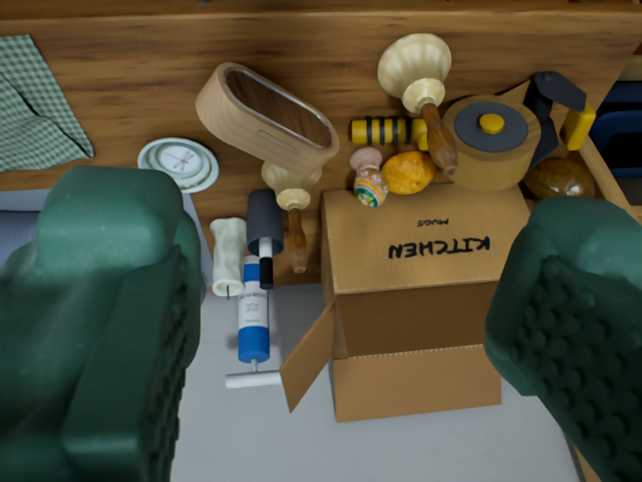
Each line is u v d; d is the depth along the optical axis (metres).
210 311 0.873
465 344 0.471
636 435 0.053
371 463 0.735
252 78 0.468
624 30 0.482
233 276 0.628
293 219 0.556
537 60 0.504
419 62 0.457
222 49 0.452
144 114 0.507
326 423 0.767
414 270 0.583
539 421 0.786
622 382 0.056
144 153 0.527
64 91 0.470
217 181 0.613
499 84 0.527
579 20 0.467
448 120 0.492
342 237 0.608
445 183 0.671
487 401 0.775
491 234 0.619
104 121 0.508
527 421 0.785
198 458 0.725
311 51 0.465
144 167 0.548
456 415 0.785
